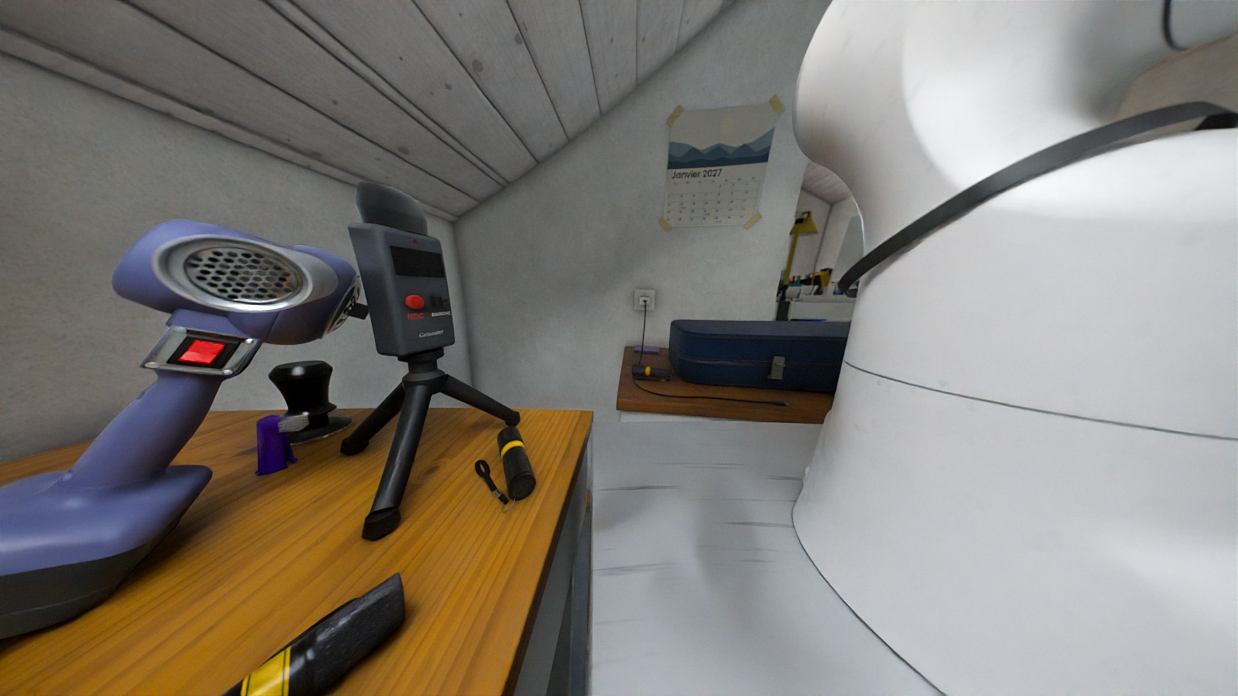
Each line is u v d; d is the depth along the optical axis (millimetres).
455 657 192
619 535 226
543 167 965
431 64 567
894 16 179
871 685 171
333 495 316
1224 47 2711
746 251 977
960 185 157
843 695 166
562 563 339
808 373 640
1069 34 152
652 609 185
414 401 311
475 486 311
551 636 315
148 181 492
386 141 657
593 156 948
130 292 237
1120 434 142
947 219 159
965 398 159
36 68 444
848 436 203
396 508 269
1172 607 142
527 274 1042
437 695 180
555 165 961
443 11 515
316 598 230
